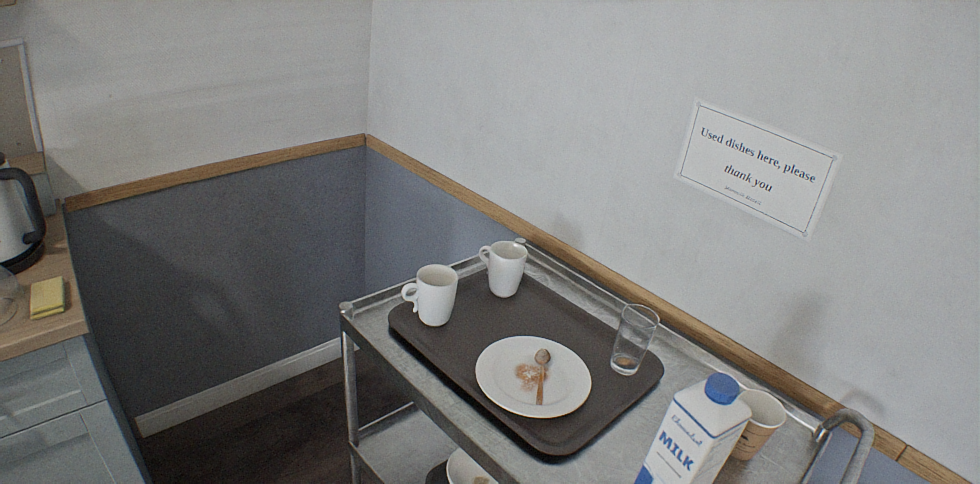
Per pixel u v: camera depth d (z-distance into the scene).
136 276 1.382
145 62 1.168
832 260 0.801
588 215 1.169
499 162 1.328
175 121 1.290
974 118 0.584
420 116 1.512
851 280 0.783
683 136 0.952
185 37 1.212
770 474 0.737
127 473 0.981
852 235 0.766
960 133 0.605
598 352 0.959
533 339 0.945
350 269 1.956
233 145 1.440
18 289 0.822
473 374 0.876
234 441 1.654
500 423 0.794
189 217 1.434
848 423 0.823
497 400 0.806
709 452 0.565
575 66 1.085
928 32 0.600
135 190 1.278
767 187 0.854
